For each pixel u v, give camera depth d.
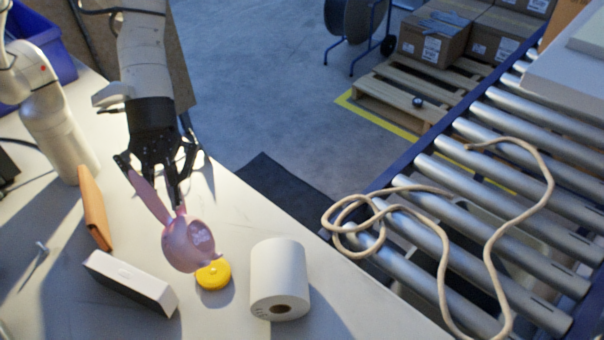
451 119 1.122
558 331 0.725
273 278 0.680
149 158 0.637
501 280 0.781
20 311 0.771
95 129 1.114
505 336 0.699
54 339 0.732
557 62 0.400
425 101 2.315
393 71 2.524
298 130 2.386
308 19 3.261
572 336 0.713
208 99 2.627
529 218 0.882
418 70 2.541
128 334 0.731
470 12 2.526
